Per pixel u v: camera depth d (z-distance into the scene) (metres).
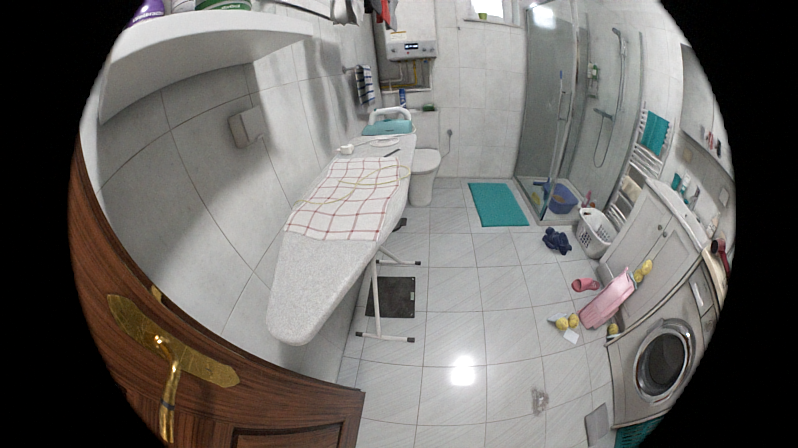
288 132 0.569
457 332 0.979
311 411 0.323
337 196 0.558
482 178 2.203
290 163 0.597
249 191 0.429
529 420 0.485
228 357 0.174
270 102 0.460
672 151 0.423
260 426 0.158
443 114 1.813
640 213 0.635
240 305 0.367
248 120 0.348
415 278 1.273
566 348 0.736
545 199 1.404
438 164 1.560
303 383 0.335
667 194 0.491
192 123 0.232
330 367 0.760
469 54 1.398
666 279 0.356
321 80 0.718
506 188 1.997
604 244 0.982
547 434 0.371
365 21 1.113
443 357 0.876
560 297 1.004
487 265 1.310
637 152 0.771
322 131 0.787
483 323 0.997
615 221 1.097
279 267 0.370
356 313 1.126
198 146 0.260
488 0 1.088
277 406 0.227
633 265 0.657
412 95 1.728
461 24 1.218
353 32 0.947
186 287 0.225
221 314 0.301
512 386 0.672
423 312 1.103
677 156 0.380
